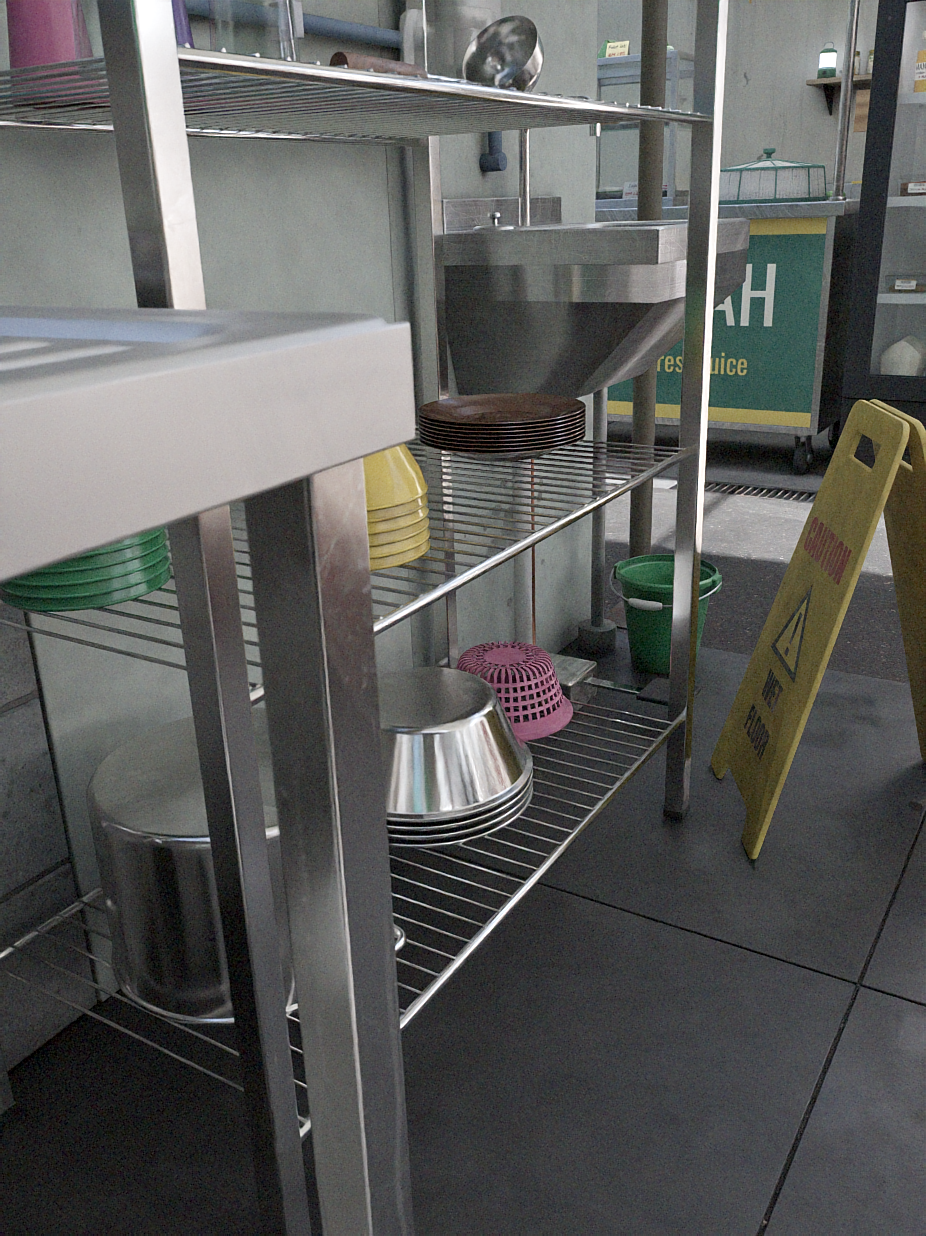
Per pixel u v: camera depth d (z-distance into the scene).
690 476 1.467
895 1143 1.081
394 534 0.991
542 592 2.178
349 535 0.429
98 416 0.294
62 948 1.252
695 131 1.320
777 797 1.510
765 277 3.447
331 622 0.428
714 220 1.358
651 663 2.158
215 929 0.979
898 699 2.018
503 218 1.787
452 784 1.281
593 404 2.125
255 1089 0.849
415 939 1.409
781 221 3.368
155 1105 1.162
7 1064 1.211
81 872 1.256
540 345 1.651
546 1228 1.006
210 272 1.276
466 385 1.768
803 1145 1.082
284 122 1.160
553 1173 1.062
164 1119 1.143
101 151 1.120
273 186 1.342
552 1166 1.070
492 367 1.720
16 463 0.275
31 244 1.068
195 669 0.723
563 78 1.914
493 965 1.355
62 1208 1.045
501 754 1.325
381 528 0.981
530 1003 1.289
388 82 0.769
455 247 1.647
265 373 0.348
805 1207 1.016
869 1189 1.032
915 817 1.638
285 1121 0.866
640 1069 1.185
